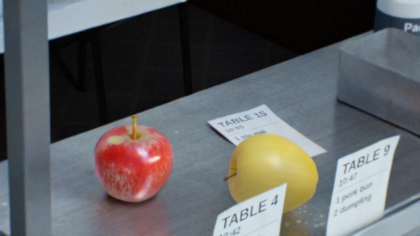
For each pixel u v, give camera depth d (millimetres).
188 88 3581
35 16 862
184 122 1224
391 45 1336
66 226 1035
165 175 1060
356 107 1273
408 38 1318
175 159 1153
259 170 1023
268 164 1024
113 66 4058
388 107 1238
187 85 3577
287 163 1028
